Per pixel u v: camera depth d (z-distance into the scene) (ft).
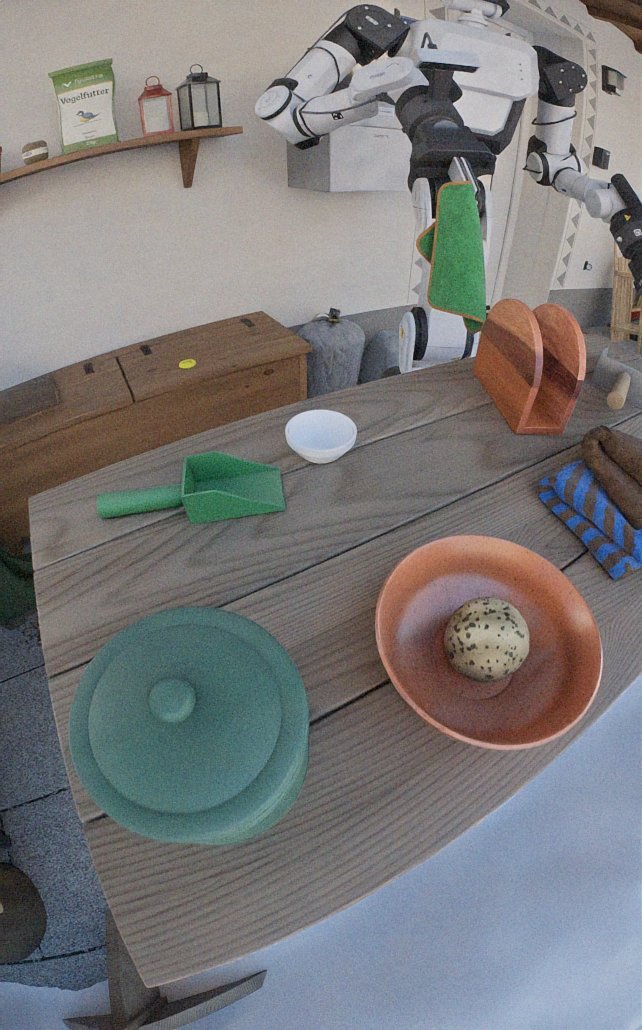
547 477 1.205
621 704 3.140
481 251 1.586
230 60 2.891
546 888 1.952
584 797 2.483
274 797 0.526
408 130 1.474
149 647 0.668
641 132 5.051
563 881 1.948
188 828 0.492
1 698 3.396
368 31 1.479
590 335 2.220
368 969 1.875
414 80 1.357
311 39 2.924
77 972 1.917
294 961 2.047
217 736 0.571
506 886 2.090
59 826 2.698
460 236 1.563
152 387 4.026
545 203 6.523
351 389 1.693
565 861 2.097
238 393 4.564
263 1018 1.615
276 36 2.791
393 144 3.527
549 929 1.663
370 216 5.017
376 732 0.830
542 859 2.200
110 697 0.609
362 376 6.304
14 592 3.705
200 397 4.372
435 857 2.498
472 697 0.847
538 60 1.514
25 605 3.859
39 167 2.595
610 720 3.039
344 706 0.899
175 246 4.279
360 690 0.894
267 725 0.585
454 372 1.798
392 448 1.432
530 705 0.795
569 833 2.275
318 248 5.077
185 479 1.187
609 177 5.858
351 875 0.647
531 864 2.199
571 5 2.181
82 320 4.356
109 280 4.196
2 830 2.618
